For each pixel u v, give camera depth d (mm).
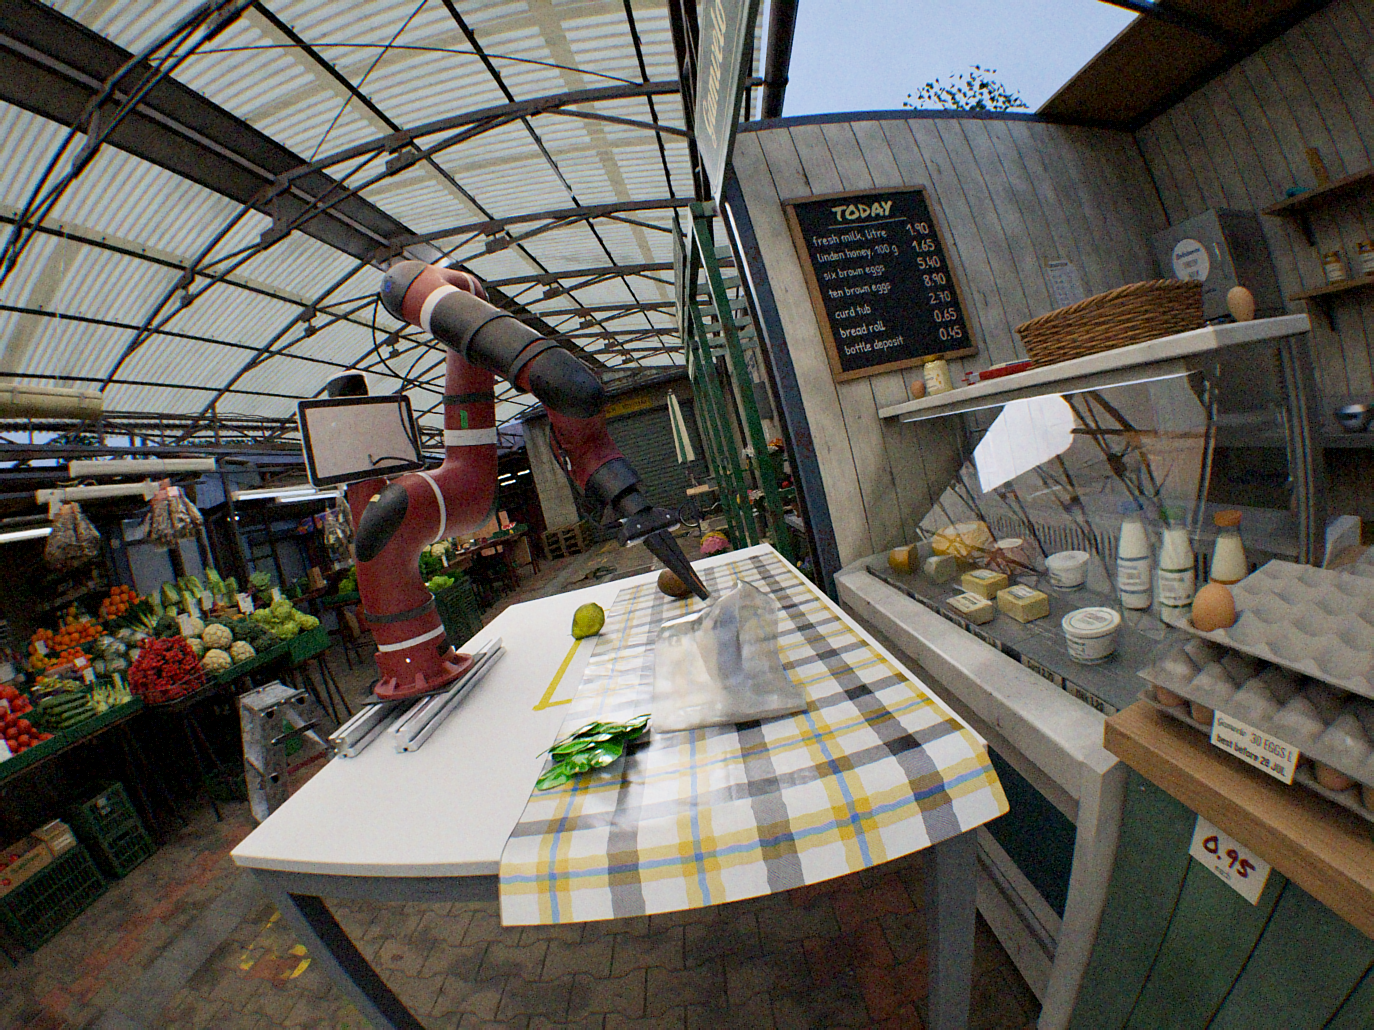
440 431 7905
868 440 1535
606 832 431
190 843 1568
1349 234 712
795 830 397
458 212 3082
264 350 3398
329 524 4525
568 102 1936
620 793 500
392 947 1102
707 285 3529
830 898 1143
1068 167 1478
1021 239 1497
